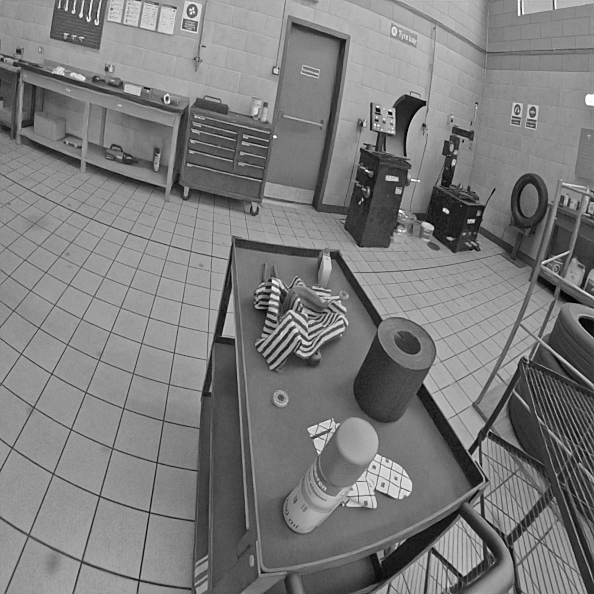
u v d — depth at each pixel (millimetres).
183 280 1804
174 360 1152
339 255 841
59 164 2859
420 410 278
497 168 2967
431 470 166
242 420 315
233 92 3460
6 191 1913
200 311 1555
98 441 612
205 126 2968
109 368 974
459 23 3494
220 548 225
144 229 2283
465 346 1106
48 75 2800
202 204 3084
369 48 3474
